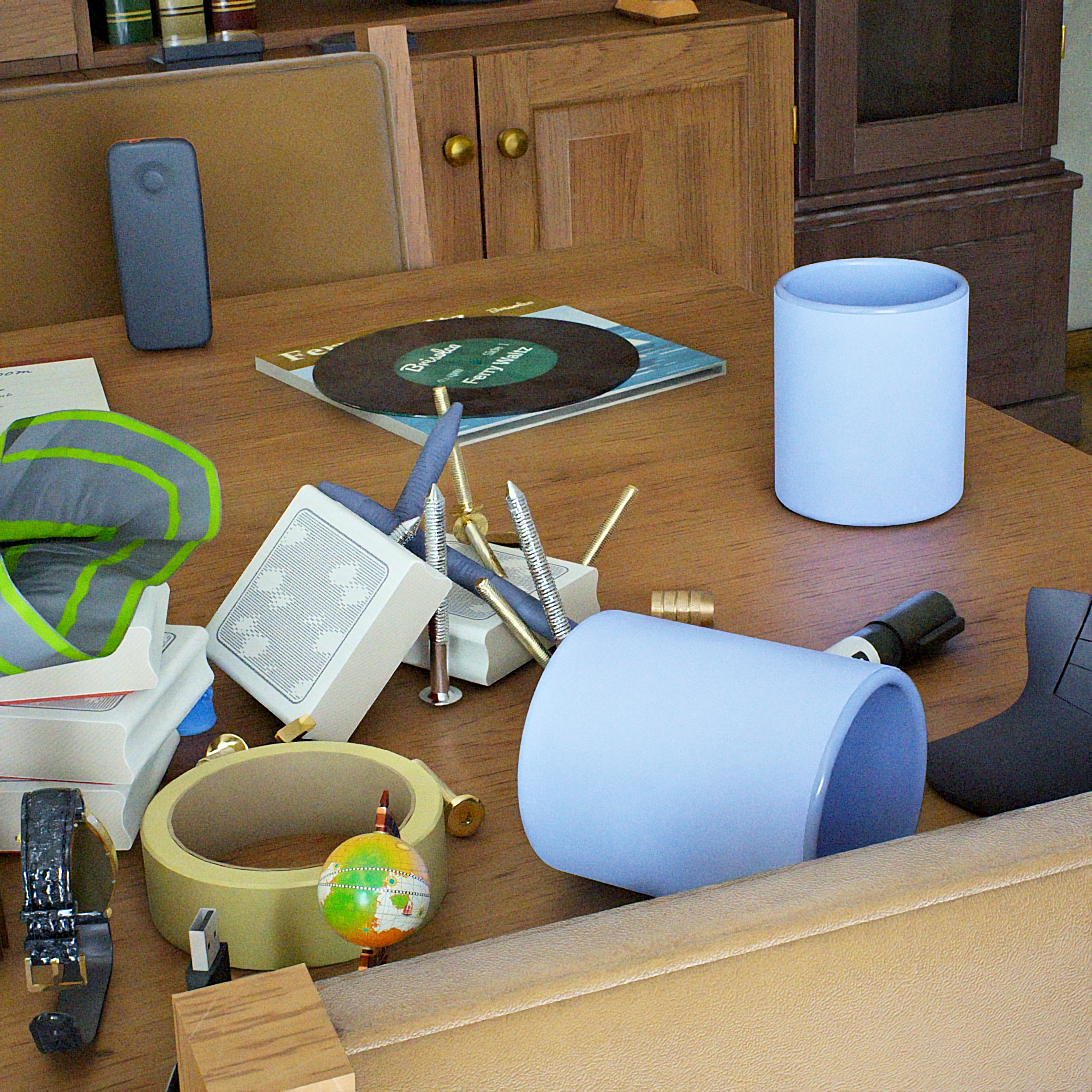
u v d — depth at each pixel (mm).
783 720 650
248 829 755
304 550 838
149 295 1276
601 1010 460
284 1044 417
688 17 2589
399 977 454
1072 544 968
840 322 961
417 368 1208
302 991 429
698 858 660
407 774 733
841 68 2950
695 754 656
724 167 2642
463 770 799
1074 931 497
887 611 911
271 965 682
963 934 487
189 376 1245
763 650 678
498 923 703
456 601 871
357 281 1415
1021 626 892
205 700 834
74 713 732
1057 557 955
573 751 676
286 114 1460
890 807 708
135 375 1251
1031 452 1075
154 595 756
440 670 843
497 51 2493
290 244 1478
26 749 736
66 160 1418
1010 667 858
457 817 750
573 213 2580
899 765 706
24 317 1430
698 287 1368
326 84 1467
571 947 462
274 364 1234
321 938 680
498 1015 451
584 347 1231
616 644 689
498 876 730
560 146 2549
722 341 1263
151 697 745
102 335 1328
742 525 1004
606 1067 466
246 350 1287
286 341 1300
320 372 1209
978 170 3111
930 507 995
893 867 486
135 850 756
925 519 998
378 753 748
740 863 652
